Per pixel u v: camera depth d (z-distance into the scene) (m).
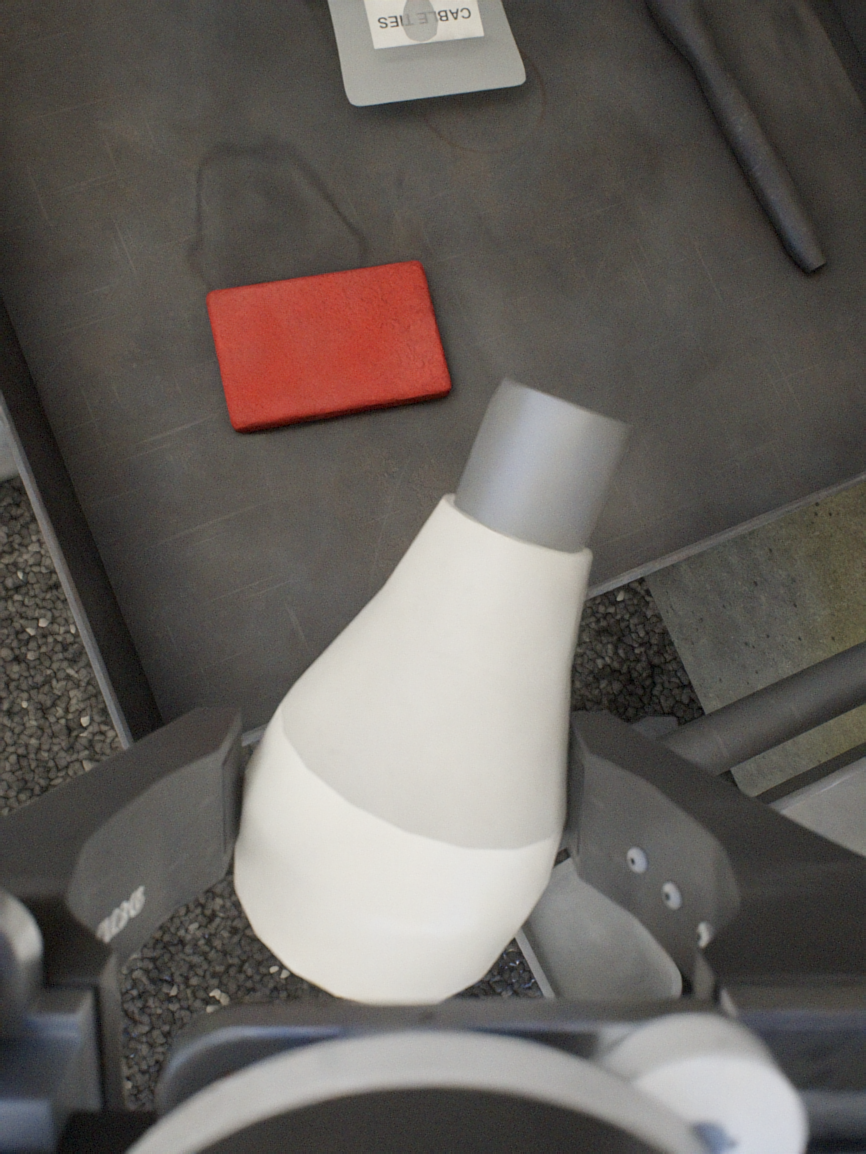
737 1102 0.061
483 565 0.135
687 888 0.122
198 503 0.345
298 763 0.141
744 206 0.399
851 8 0.415
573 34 0.402
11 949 0.077
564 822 0.157
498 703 0.136
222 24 0.380
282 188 0.371
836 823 0.274
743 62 0.412
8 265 0.350
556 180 0.389
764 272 0.395
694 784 0.131
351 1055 0.056
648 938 1.092
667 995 1.077
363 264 0.370
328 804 0.136
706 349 0.385
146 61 0.372
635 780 0.134
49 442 0.326
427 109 0.386
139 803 0.122
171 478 0.345
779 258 0.397
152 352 0.352
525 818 0.140
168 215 0.362
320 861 0.136
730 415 0.381
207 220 0.364
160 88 0.371
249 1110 0.054
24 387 0.321
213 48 0.378
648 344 0.381
